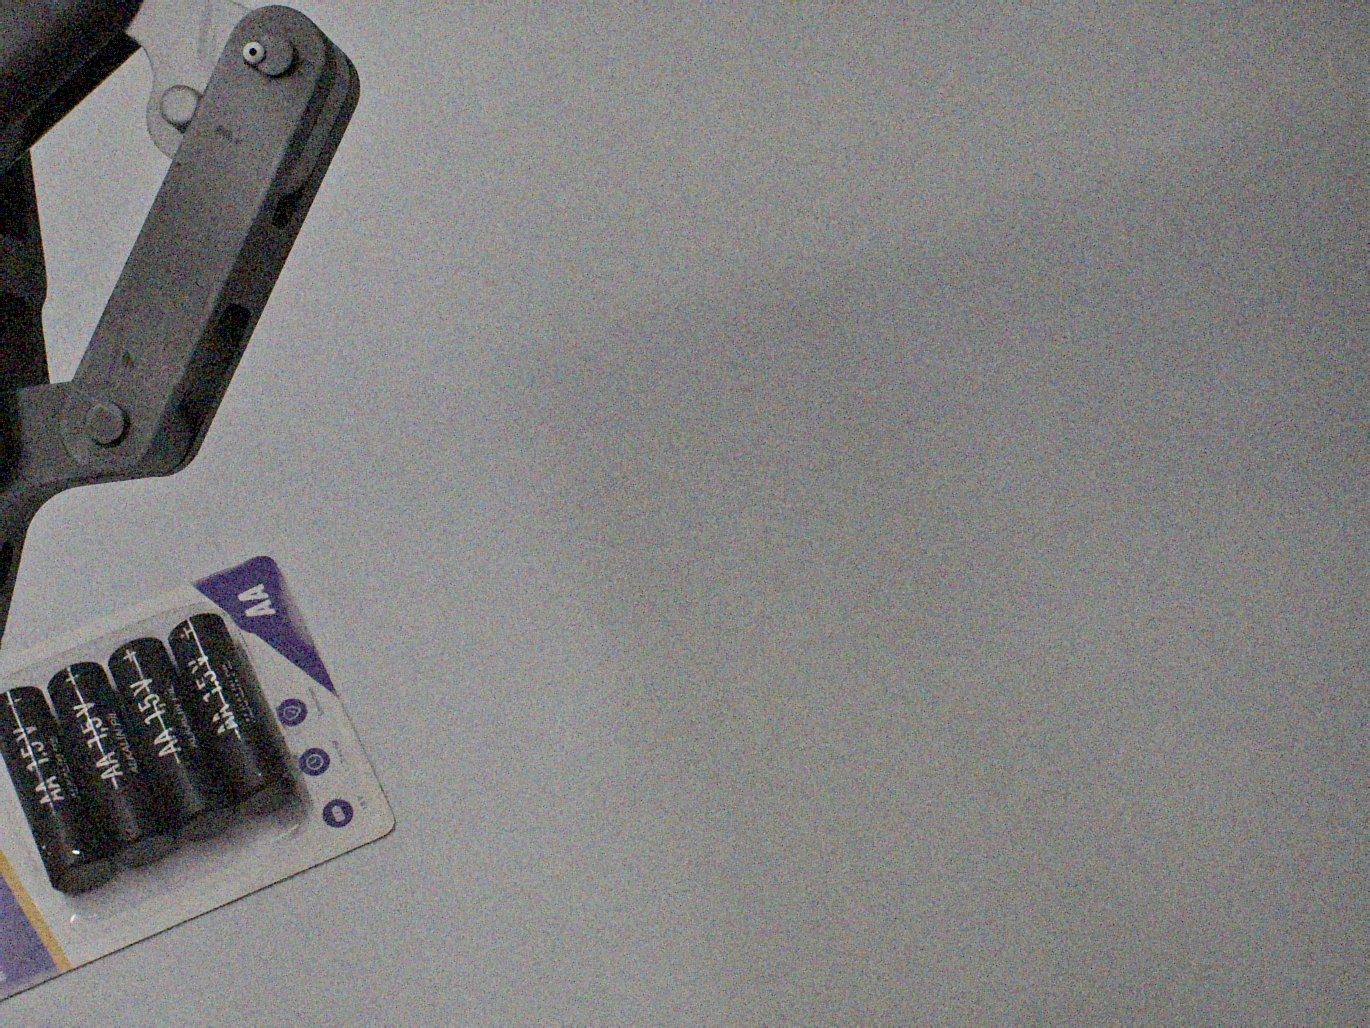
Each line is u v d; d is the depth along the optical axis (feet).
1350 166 2.354
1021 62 2.421
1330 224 2.320
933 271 2.296
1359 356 2.245
